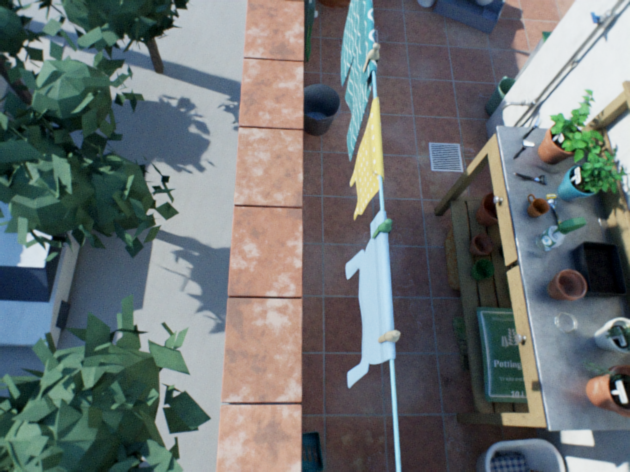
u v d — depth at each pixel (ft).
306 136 9.290
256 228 4.688
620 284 5.505
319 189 8.884
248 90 5.292
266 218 4.738
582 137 5.663
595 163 5.497
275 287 4.485
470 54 10.493
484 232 8.080
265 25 5.665
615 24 6.085
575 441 6.650
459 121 9.782
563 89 7.164
